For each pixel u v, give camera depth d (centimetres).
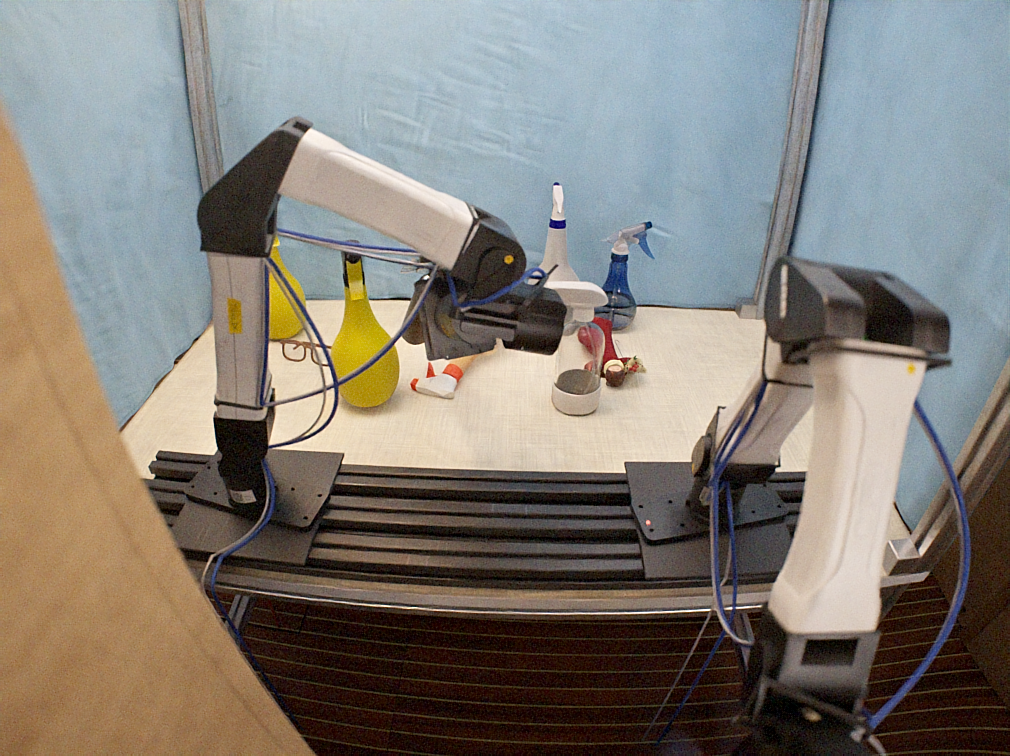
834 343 29.7
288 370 101.8
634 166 109.1
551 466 81.7
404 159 110.1
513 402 94.7
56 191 65.2
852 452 29.1
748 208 113.5
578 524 67.1
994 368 53.9
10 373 10.9
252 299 51.7
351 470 74.1
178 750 17.0
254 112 102.7
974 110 54.5
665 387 99.2
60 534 12.6
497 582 62.8
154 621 16.8
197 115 98.4
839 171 90.8
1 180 10.4
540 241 119.1
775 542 63.1
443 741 116.6
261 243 48.1
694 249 118.6
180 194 100.3
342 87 100.7
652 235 117.8
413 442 85.6
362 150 108.3
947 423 62.4
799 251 107.8
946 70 59.3
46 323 12.3
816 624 29.3
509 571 61.6
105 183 76.3
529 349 61.0
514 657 137.2
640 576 61.9
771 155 106.4
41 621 11.6
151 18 79.4
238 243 46.4
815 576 29.7
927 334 27.7
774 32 92.0
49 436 12.3
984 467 51.3
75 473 13.4
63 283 12.8
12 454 11.0
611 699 126.6
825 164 94.4
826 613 29.2
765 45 93.7
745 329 118.5
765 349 43.0
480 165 109.7
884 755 29.8
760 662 31.7
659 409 93.6
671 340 113.4
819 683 29.2
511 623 146.1
